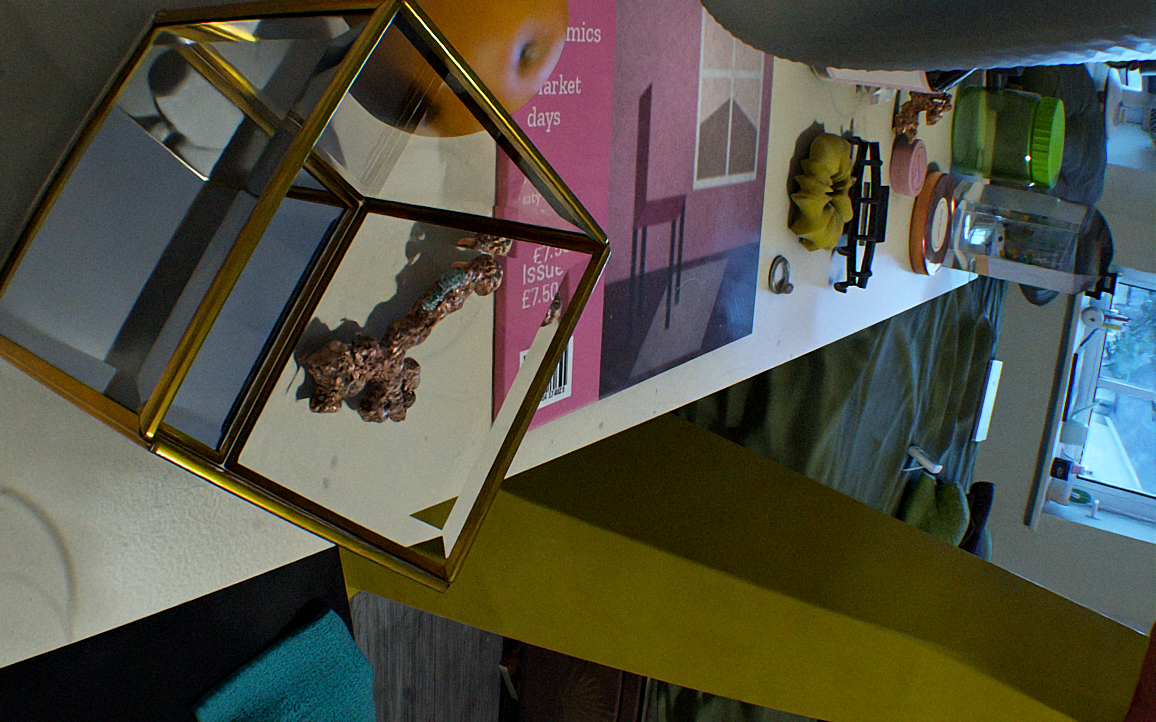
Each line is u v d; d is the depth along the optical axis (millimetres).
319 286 307
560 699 1685
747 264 534
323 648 678
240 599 635
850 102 627
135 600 277
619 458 991
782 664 857
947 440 1867
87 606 263
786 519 901
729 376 561
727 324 530
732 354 558
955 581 814
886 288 759
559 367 416
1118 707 673
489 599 1051
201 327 166
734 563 854
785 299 602
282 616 669
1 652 240
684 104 451
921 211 774
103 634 552
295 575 672
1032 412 2643
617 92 408
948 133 828
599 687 1623
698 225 484
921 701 787
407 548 246
